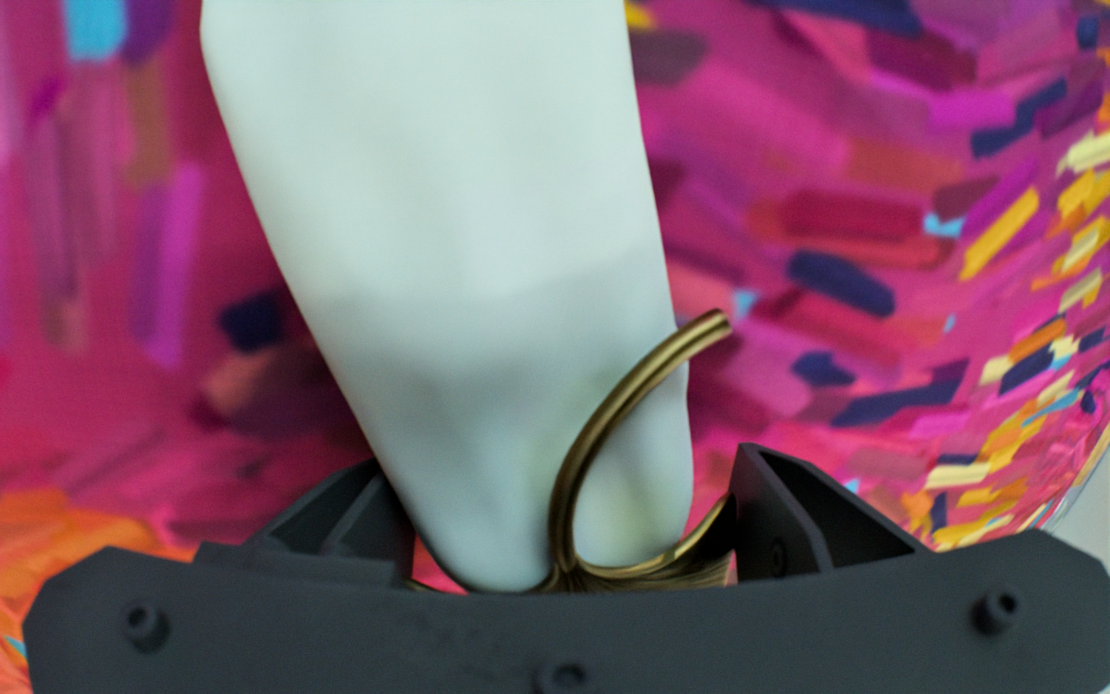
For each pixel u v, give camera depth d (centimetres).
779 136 10.8
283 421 11.3
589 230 7.8
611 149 7.6
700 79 9.9
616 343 8.6
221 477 11.6
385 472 9.7
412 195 7.3
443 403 8.4
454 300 7.7
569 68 7.1
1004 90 11.5
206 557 5.1
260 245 9.4
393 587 5.1
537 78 7.0
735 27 9.5
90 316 9.0
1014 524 26.8
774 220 11.8
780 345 13.6
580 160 7.5
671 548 9.9
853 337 14.1
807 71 10.2
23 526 10.7
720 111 10.3
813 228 12.1
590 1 6.9
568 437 9.0
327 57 6.6
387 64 6.7
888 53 10.4
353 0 6.4
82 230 8.2
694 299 12.3
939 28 10.2
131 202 8.3
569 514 8.6
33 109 6.8
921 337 15.0
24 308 8.4
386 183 7.3
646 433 9.2
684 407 10.0
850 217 12.2
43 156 7.2
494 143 7.3
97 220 8.2
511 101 7.1
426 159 7.1
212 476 11.5
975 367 16.7
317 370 10.9
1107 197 14.9
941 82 11.0
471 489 9.1
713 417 14.2
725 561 11.0
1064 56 11.4
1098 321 18.8
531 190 7.5
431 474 9.1
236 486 11.8
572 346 8.4
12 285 8.1
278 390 10.9
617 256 8.1
